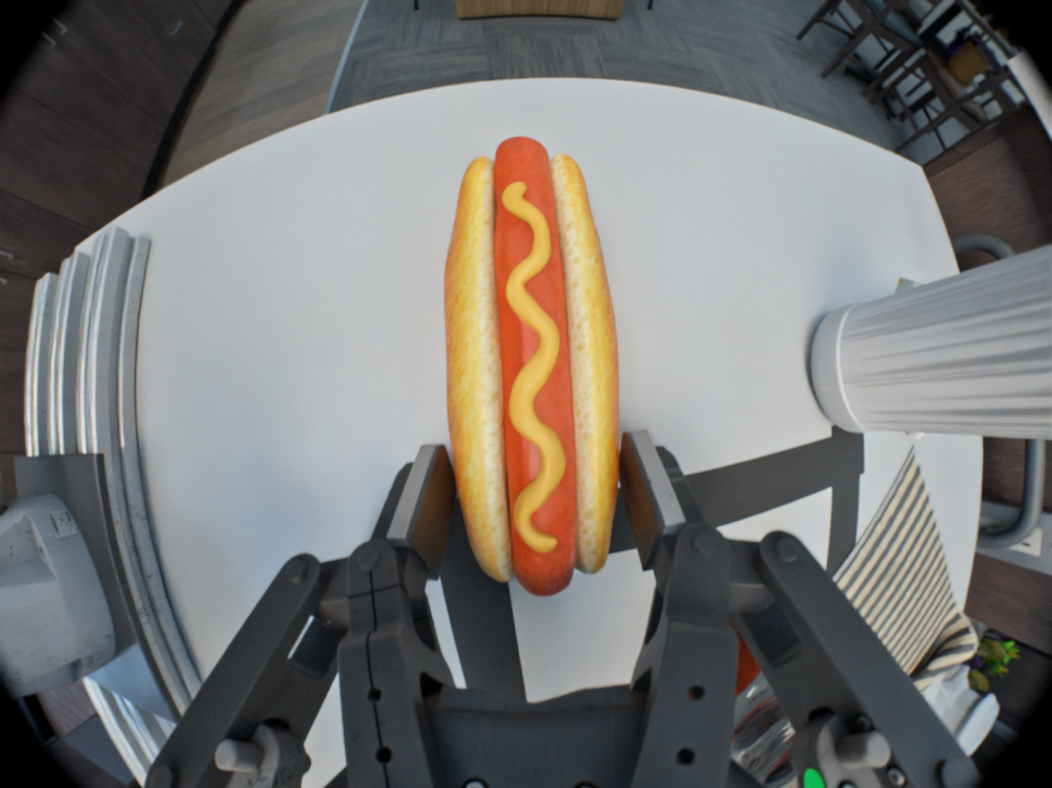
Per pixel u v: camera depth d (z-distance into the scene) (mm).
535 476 82
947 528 133
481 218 90
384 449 129
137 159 696
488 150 138
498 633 125
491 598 126
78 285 104
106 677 77
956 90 526
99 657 69
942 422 67
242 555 123
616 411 97
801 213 141
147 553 113
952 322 57
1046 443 115
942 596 128
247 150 136
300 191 135
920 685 109
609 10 906
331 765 114
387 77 914
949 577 129
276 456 127
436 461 90
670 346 134
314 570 56
